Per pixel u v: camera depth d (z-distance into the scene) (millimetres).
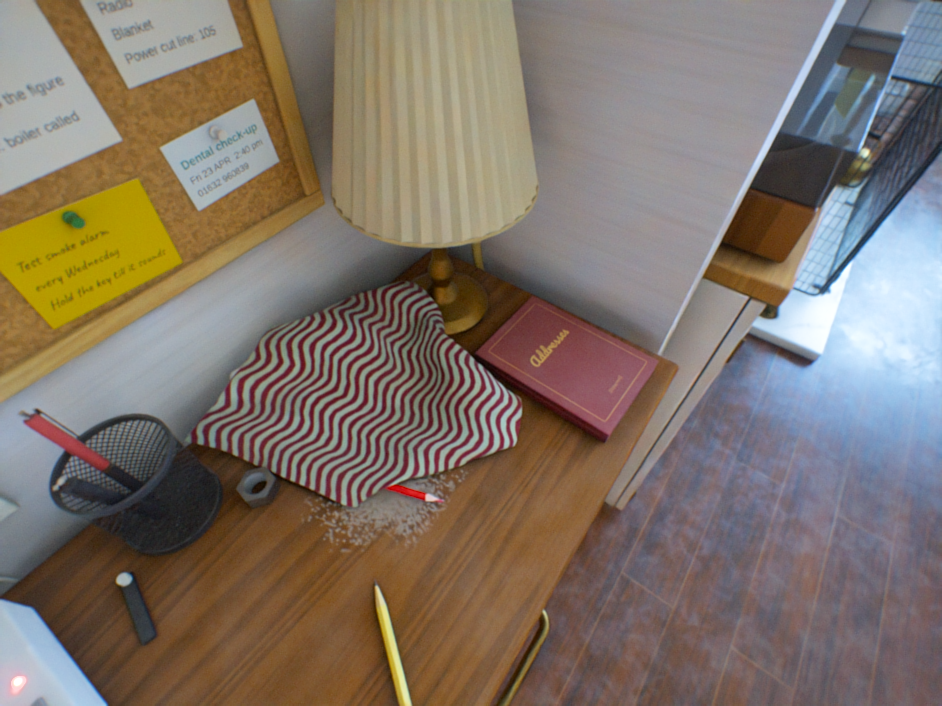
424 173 354
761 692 946
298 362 439
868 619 1029
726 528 1155
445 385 476
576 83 437
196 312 434
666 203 458
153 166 338
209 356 469
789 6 318
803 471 1250
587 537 1141
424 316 535
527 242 604
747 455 1280
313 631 359
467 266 630
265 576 384
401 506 421
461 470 443
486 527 409
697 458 1275
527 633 359
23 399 350
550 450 456
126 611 368
